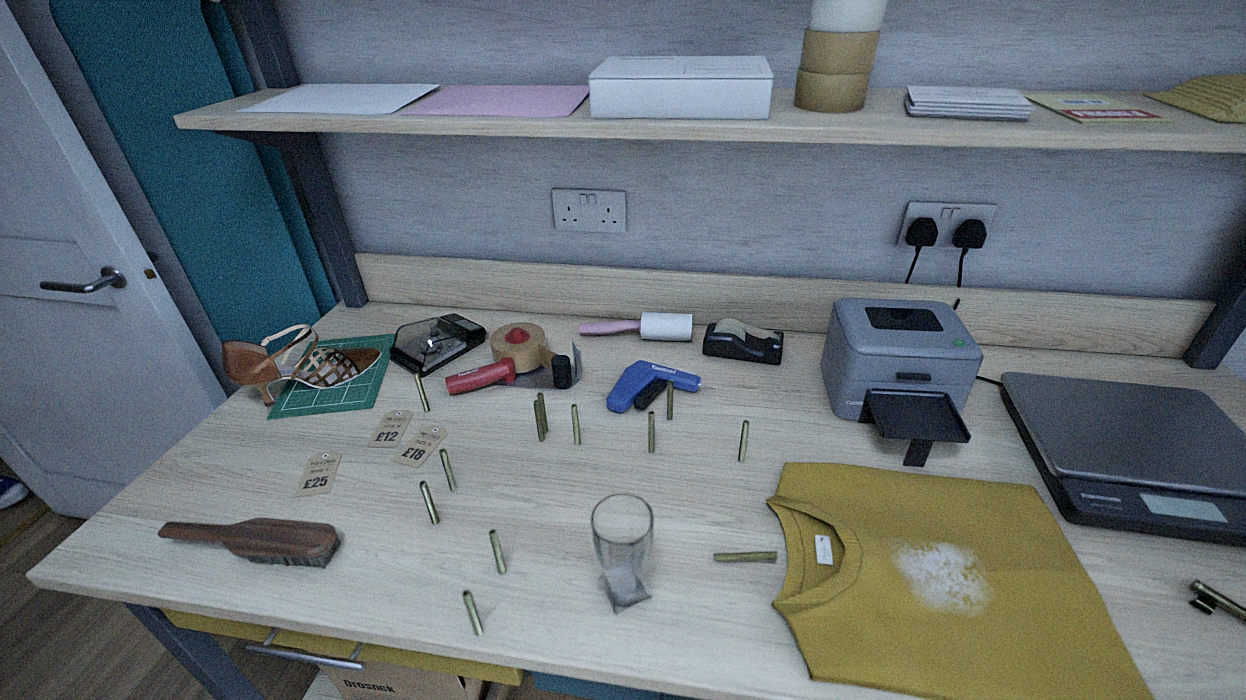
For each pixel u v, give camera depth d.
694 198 1.072
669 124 0.743
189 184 1.127
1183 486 0.759
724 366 1.072
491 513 0.800
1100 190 0.949
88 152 1.092
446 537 0.769
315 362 1.068
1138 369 1.036
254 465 0.887
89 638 1.591
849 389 0.905
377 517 0.799
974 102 0.719
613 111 0.769
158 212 1.178
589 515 0.794
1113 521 0.740
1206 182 0.916
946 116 0.735
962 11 0.842
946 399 0.880
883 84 0.913
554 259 1.198
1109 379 1.015
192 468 0.885
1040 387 0.931
